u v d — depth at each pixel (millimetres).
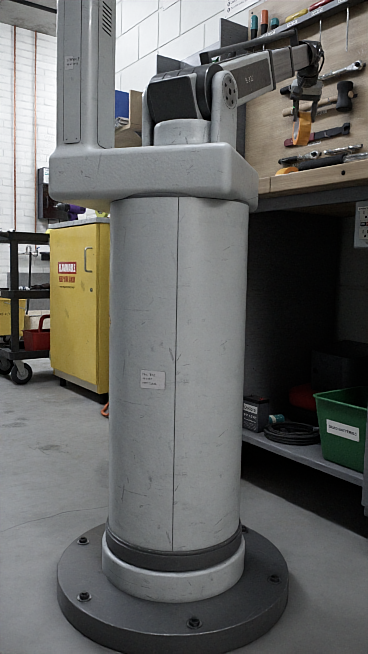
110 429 1064
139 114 2623
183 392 966
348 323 1944
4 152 5025
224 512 1031
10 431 2189
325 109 1960
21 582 1128
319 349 1735
